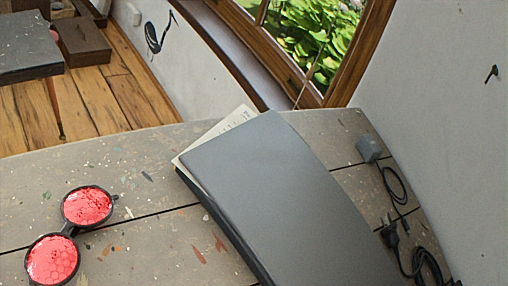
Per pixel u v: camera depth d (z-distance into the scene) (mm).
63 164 519
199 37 1269
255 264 426
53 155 526
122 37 1928
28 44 1302
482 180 323
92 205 463
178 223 475
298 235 428
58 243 443
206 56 1266
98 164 518
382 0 515
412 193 511
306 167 482
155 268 447
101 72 1780
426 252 431
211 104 1340
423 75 419
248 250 432
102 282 441
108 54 1758
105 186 501
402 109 513
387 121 571
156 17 1533
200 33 1241
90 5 1830
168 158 524
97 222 449
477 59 249
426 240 460
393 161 548
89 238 467
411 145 515
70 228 455
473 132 321
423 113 453
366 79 597
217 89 1268
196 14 1258
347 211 447
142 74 1772
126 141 538
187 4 1295
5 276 446
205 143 495
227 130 522
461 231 406
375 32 588
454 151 389
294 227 434
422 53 399
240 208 446
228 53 1136
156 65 1692
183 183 504
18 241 466
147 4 1569
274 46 1051
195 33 1284
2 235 470
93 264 451
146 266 449
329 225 435
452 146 392
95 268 449
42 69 1258
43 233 470
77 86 1723
